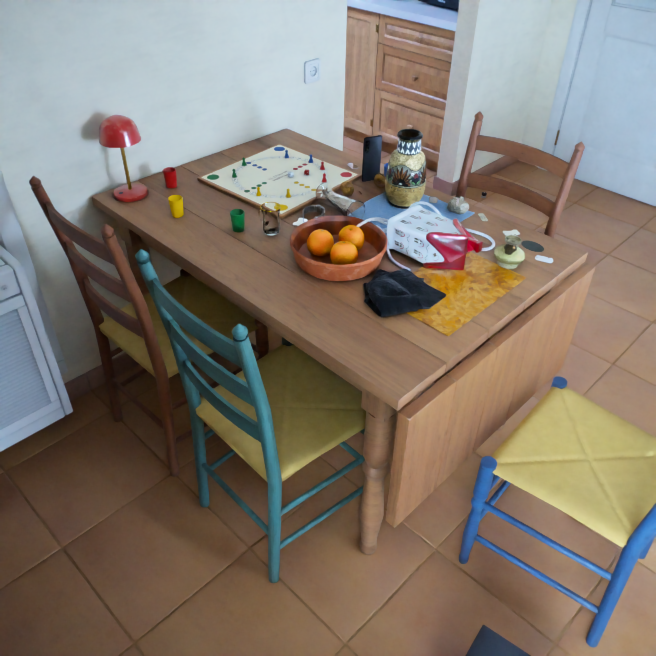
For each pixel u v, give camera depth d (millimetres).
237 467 2138
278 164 2225
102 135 1885
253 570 1845
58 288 2123
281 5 2254
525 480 1567
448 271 1725
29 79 1758
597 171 3815
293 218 1948
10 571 1830
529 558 1890
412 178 1929
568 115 3790
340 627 1718
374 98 4014
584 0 3432
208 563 1860
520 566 1714
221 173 2161
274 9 2241
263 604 1765
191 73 2117
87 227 2098
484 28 3216
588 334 2734
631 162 3649
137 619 1726
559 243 1857
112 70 1917
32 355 1932
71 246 1781
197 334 1330
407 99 3830
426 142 3872
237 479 2099
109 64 1902
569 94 3730
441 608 1764
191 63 2100
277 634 1700
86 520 1967
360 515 1779
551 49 3687
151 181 2131
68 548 1891
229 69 2219
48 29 1735
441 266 1721
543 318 1688
